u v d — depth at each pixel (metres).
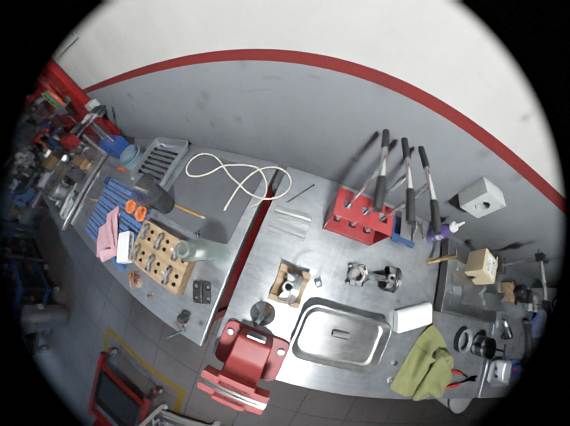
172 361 0.983
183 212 0.469
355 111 0.264
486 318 0.278
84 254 1.289
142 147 0.594
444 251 0.387
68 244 1.332
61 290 1.104
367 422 0.755
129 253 0.414
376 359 0.302
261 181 0.499
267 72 0.245
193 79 0.286
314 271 0.413
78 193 0.512
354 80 0.207
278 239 0.442
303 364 0.332
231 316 0.378
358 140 0.327
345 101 0.253
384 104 0.222
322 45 0.169
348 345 0.334
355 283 0.381
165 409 0.776
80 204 0.511
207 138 0.513
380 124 0.264
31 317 0.595
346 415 0.805
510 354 0.238
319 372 0.322
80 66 0.224
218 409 0.842
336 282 0.402
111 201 0.498
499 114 0.110
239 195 0.482
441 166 0.262
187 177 0.512
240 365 0.267
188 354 1.019
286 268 0.388
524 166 0.130
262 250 0.433
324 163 0.448
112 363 0.893
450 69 0.112
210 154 0.536
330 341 0.341
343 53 0.170
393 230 0.430
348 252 0.426
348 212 0.345
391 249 0.424
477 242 0.386
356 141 0.332
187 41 0.191
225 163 0.523
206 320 0.372
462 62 0.095
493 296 0.270
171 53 0.216
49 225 1.453
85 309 1.062
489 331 0.300
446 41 0.088
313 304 0.386
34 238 1.369
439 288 0.355
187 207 0.474
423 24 0.086
